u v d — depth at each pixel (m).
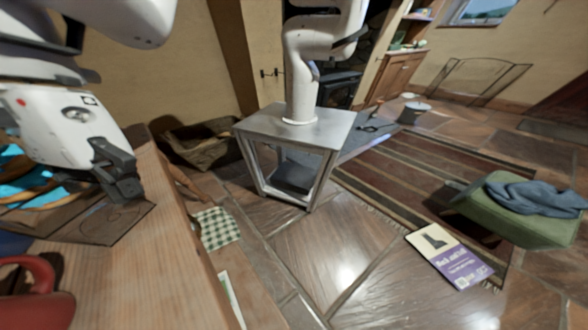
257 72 0.976
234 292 0.548
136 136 0.406
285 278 0.701
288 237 0.841
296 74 0.401
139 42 0.176
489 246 0.801
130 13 0.138
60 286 0.169
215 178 1.172
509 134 1.701
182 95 1.164
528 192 0.672
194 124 1.234
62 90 0.143
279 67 1.035
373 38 1.360
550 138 1.642
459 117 2.034
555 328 0.588
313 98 0.470
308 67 0.393
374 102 2.181
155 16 0.166
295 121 0.530
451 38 2.163
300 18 0.324
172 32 0.911
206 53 1.068
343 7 0.280
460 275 0.692
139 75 0.960
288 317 0.607
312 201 0.800
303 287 0.678
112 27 0.143
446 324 0.595
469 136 1.663
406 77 2.203
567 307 0.634
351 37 0.308
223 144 1.095
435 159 1.350
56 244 0.202
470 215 0.757
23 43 0.118
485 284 0.689
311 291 0.667
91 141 0.156
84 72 0.171
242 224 0.894
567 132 1.726
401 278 0.703
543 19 1.645
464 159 1.351
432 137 1.645
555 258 0.770
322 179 0.581
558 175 1.217
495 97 2.173
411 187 1.104
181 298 0.162
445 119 1.981
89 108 0.153
